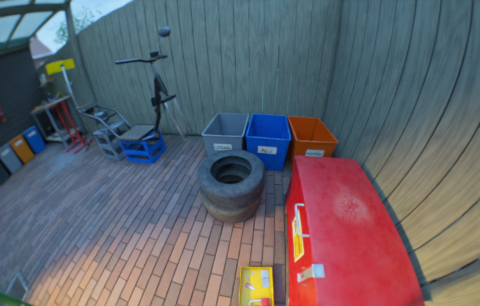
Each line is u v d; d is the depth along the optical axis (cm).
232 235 85.1
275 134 167.1
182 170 136.3
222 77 143.3
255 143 119.3
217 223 92.2
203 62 135.6
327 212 51.7
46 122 194.1
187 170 136.4
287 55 121.8
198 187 118.9
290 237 74.0
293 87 139.1
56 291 32.4
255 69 134.2
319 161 78.2
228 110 164.7
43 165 135.1
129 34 119.1
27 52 105.8
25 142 133.6
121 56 134.9
